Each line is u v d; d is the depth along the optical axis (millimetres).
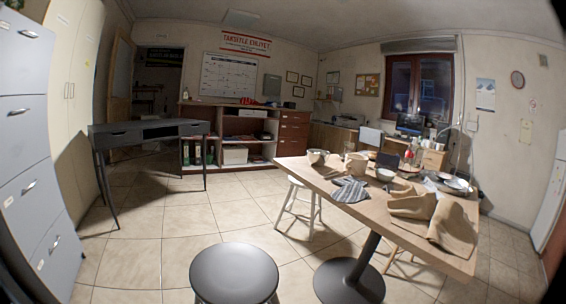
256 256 528
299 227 1363
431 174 688
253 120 2934
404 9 1567
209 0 2092
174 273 727
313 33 3252
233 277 425
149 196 1447
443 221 263
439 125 1627
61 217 387
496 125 1064
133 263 674
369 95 3119
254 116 2365
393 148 2658
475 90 1323
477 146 1365
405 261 874
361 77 3251
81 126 873
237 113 2315
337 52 3782
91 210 924
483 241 723
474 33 1079
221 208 1519
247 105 2262
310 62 4300
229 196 1760
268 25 3093
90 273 430
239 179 2218
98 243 669
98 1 625
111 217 970
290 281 818
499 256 427
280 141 2636
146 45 2481
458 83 1564
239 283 406
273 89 3873
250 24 2961
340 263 943
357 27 2576
